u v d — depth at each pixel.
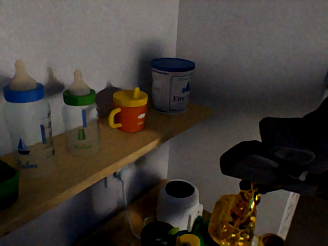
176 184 0.927
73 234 0.783
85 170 0.524
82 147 0.550
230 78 0.819
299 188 0.562
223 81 0.834
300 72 0.711
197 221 0.864
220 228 0.620
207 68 0.849
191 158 0.998
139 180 0.956
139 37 0.747
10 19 0.490
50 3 0.536
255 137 0.837
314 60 0.685
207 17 0.797
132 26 0.716
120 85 0.747
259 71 0.766
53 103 0.607
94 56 0.653
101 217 0.857
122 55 0.720
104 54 0.674
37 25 0.530
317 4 0.644
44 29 0.542
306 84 0.712
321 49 0.669
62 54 0.588
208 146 0.941
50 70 0.578
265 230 0.926
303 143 0.451
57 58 0.582
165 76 0.713
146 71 0.811
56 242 0.742
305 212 2.303
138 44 0.753
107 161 0.553
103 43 0.662
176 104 0.748
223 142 0.904
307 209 2.335
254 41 0.748
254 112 0.813
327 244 2.024
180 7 0.832
